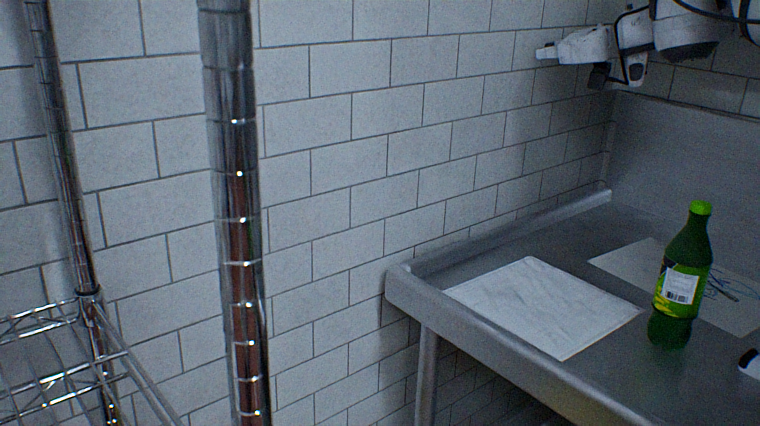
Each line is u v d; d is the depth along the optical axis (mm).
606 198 1421
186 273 816
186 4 699
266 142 831
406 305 1008
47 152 654
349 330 1067
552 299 1005
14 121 623
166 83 715
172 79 718
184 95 734
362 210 992
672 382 815
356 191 970
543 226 1276
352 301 1048
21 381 717
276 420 1022
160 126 727
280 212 885
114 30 658
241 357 340
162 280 796
